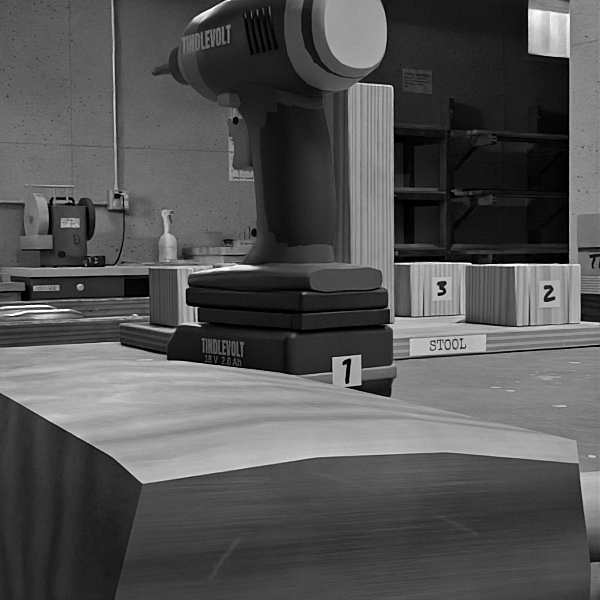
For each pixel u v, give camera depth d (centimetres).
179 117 591.2
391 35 659.7
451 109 673.8
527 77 715.6
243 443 14.3
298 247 58.2
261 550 14.2
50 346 95.6
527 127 717.2
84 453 14.7
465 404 58.4
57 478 15.5
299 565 14.4
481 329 87.1
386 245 93.4
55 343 106.8
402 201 665.8
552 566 16.3
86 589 13.5
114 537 13.4
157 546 13.5
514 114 711.1
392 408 18.6
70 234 523.8
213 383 20.5
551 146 696.7
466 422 17.6
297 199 57.9
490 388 64.9
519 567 16.1
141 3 577.7
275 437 14.6
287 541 14.3
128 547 13.4
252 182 615.3
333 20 55.0
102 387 19.9
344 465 14.7
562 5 742.7
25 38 547.2
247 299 58.6
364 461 14.8
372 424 15.7
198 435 14.8
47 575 14.8
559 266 91.3
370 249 92.7
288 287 56.5
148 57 580.9
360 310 58.0
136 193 580.2
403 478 15.1
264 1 57.1
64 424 16.2
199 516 13.8
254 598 14.1
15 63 545.1
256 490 14.1
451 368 75.7
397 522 15.1
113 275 513.1
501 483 15.9
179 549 13.7
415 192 621.8
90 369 22.7
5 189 544.9
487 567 15.8
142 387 19.6
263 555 14.2
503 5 702.9
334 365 57.0
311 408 17.3
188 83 64.8
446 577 15.5
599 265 228.8
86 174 565.9
